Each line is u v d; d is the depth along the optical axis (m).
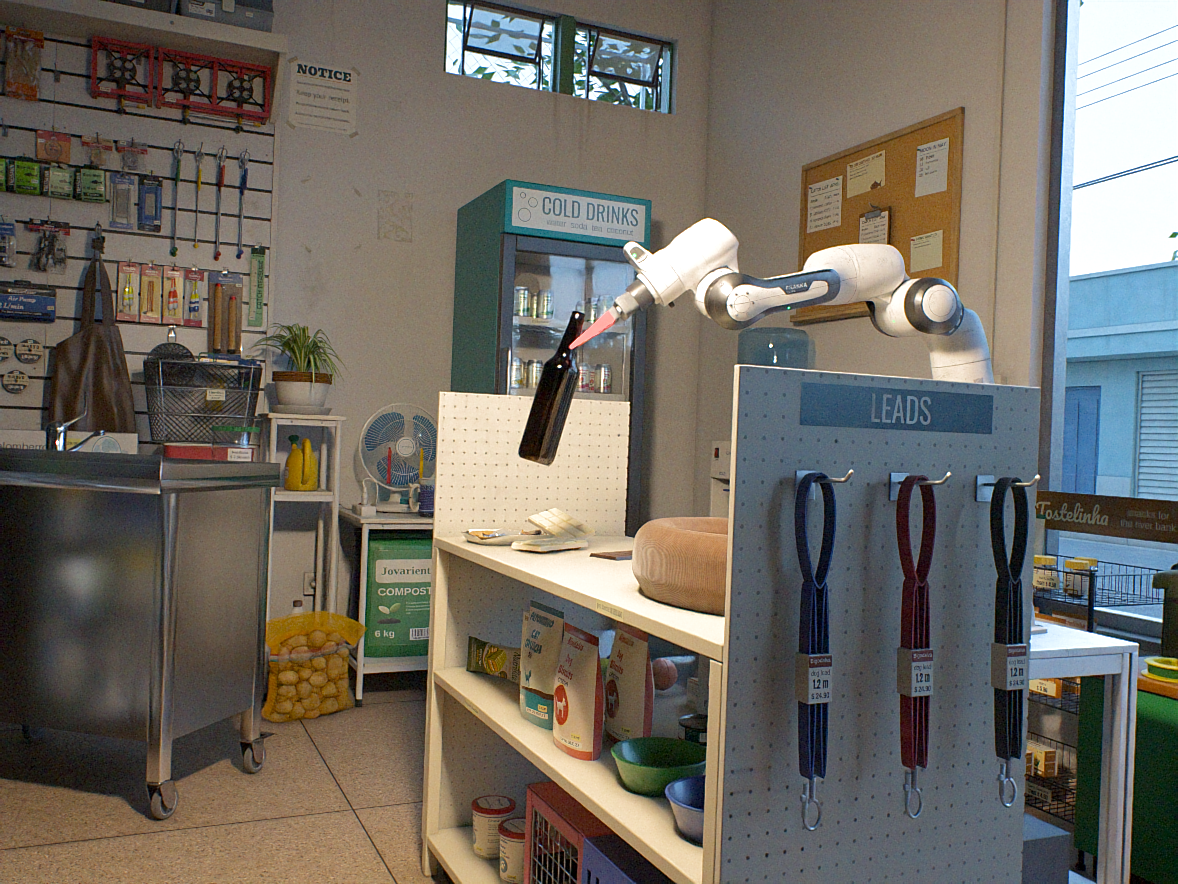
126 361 3.803
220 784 2.771
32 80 3.591
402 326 4.250
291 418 3.637
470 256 4.089
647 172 4.710
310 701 3.401
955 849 1.313
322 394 3.774
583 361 4.416
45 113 3.680
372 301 4.197
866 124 3.785
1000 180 3.190
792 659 1.203
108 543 2.517
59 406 3.582
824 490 1.196
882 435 1.253
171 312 3.828
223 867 2.253
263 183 3.994
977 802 1.327
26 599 2.583
